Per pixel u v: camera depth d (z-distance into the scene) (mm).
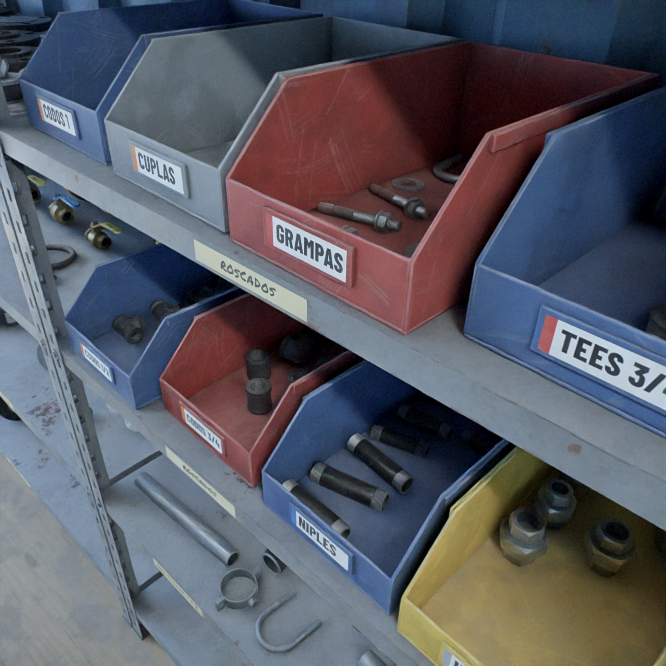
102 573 1553
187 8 907
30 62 790
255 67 756
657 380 345
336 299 481
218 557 1118
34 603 1592
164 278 1088
